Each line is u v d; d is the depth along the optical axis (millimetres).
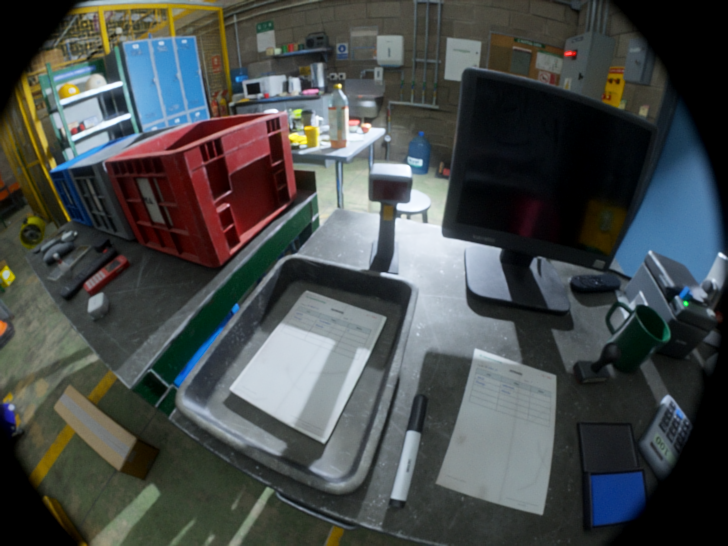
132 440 696
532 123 293
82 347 1162
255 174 495
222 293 429
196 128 566
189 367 804
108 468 699
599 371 282
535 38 1733
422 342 375
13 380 872
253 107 2893
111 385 1008
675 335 253
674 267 295
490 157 342
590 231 335
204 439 265
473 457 245
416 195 1468
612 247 330
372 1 2080
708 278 260
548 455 227
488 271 469
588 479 182
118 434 700
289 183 585
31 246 2040
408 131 2994
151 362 301
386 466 248
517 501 196
